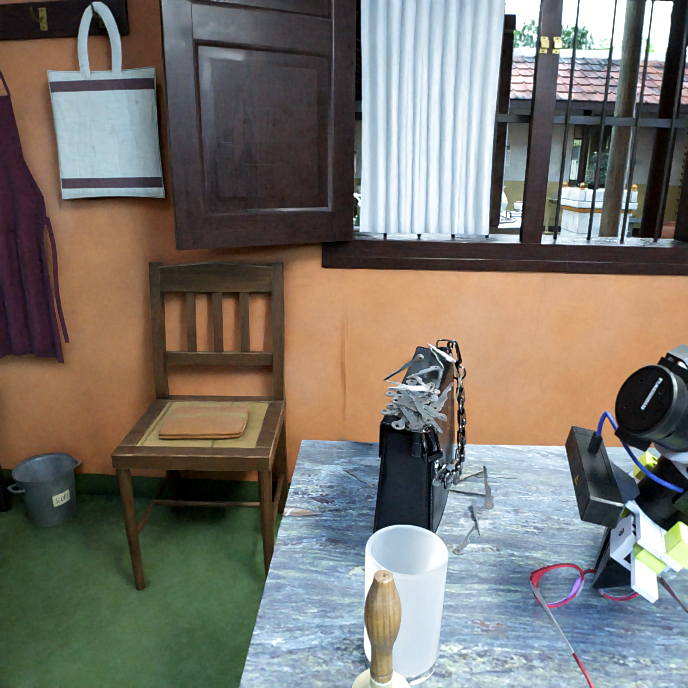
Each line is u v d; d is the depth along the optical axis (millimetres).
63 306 1787
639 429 426
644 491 489
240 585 1579
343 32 1441
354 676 462
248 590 1560
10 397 1902
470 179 1652
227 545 1750
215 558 1689
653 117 10343
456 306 1723
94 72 1504
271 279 1682
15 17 1506
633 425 434
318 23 1405
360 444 866
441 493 597
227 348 1804
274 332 1707
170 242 1704
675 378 415
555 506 705
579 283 1681
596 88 9038
